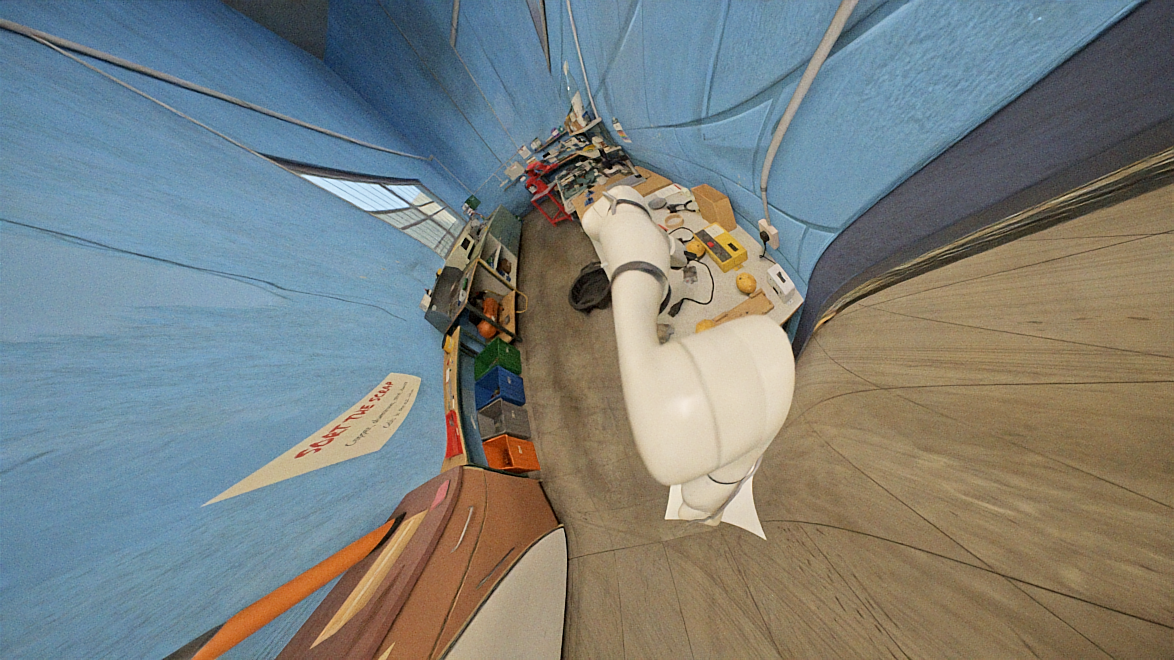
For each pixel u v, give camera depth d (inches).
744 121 14.61
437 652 30.28
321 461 37.93
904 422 32.35
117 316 39.04
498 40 96.64
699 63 16.48
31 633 31.53
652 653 35.05
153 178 48.91
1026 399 31.82
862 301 40.83
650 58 21.09
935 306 37.48
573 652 40.26
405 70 98.31
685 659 33.40
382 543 35.56
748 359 4.13
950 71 9.93
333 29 95.48
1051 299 35.45
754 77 13.62
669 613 34.89
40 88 50.50
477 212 140.09
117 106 53.45
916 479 30.50
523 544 38.62
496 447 71.53
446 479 36.19
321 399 40.31
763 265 26.91
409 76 98.89
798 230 15.33
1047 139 9.78
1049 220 24.61
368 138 87.69
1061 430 30.69
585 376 74.85
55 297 38.68
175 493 34.54
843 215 12.32
